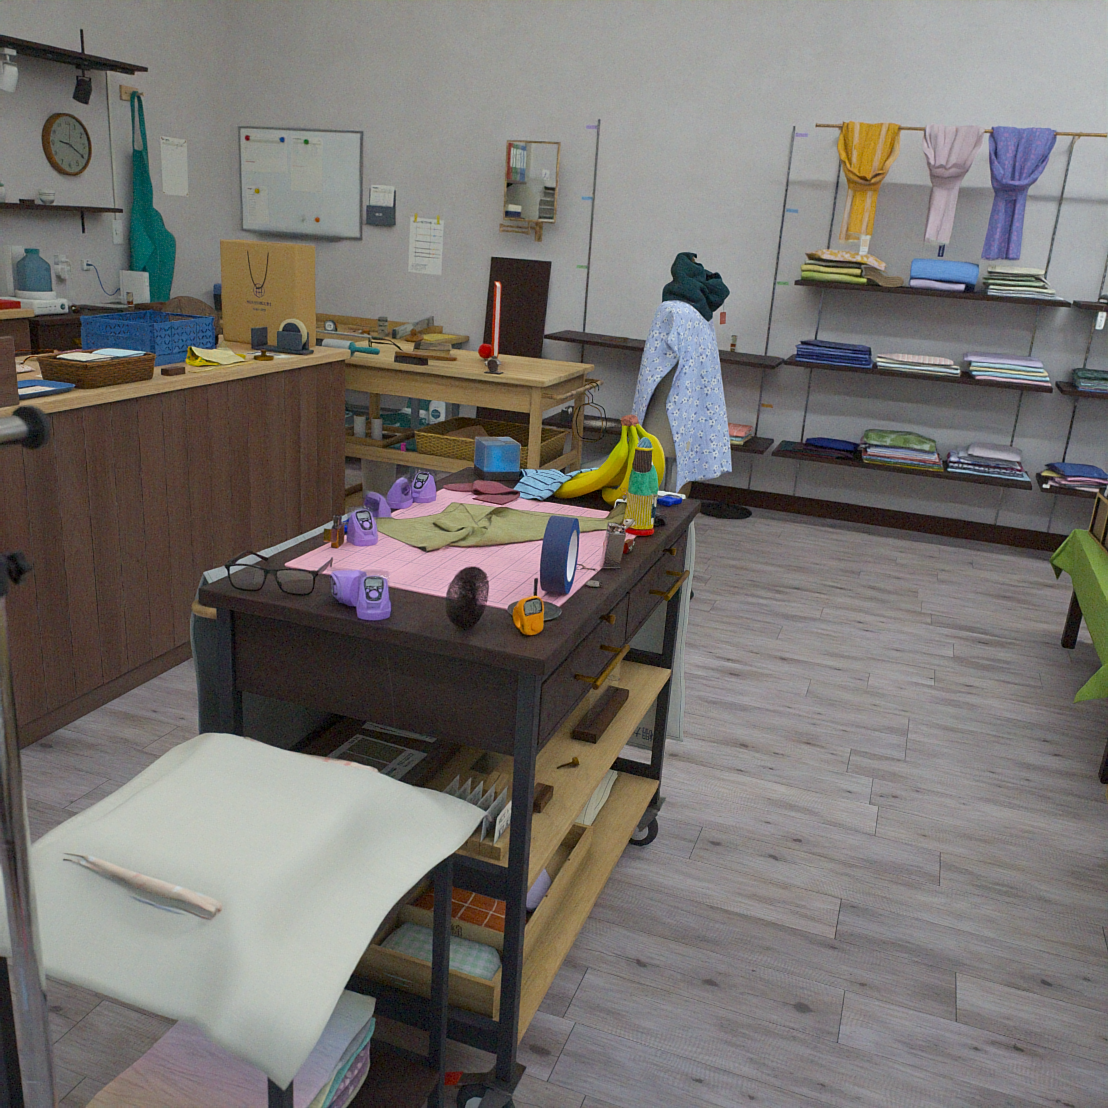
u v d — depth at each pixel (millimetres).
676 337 3646
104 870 1141
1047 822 2678
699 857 2426
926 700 3350
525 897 1511
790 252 5181
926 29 4720
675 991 1993
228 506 3302
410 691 1472
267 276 3680
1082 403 4914
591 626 1587
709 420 3814
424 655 1447
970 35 4668
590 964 2050
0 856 933
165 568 3066
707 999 1978
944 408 5130
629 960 2069
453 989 1648
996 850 2537
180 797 1276
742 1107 1739
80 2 4923
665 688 2310
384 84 5669
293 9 5732
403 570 1649
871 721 3176
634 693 2161
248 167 6076
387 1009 1644
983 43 4659
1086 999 2048
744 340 5375
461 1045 1828
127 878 1130
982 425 5091
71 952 1094
